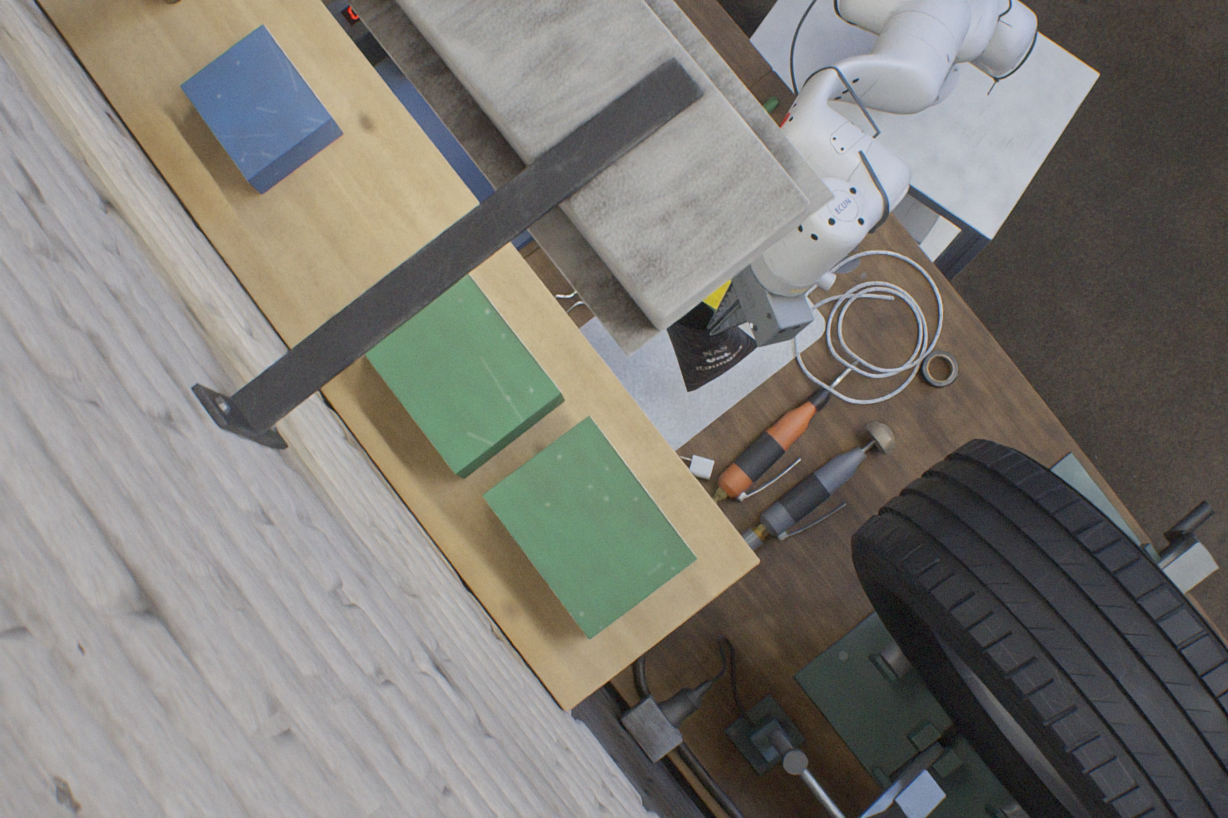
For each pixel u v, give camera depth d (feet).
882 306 7.107
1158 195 10.117
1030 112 7.765
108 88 5.066
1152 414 9.967
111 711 1.419
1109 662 4.694
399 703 2.673
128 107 5.057
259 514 2.789
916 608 5.165
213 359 3.433
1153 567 4.832
